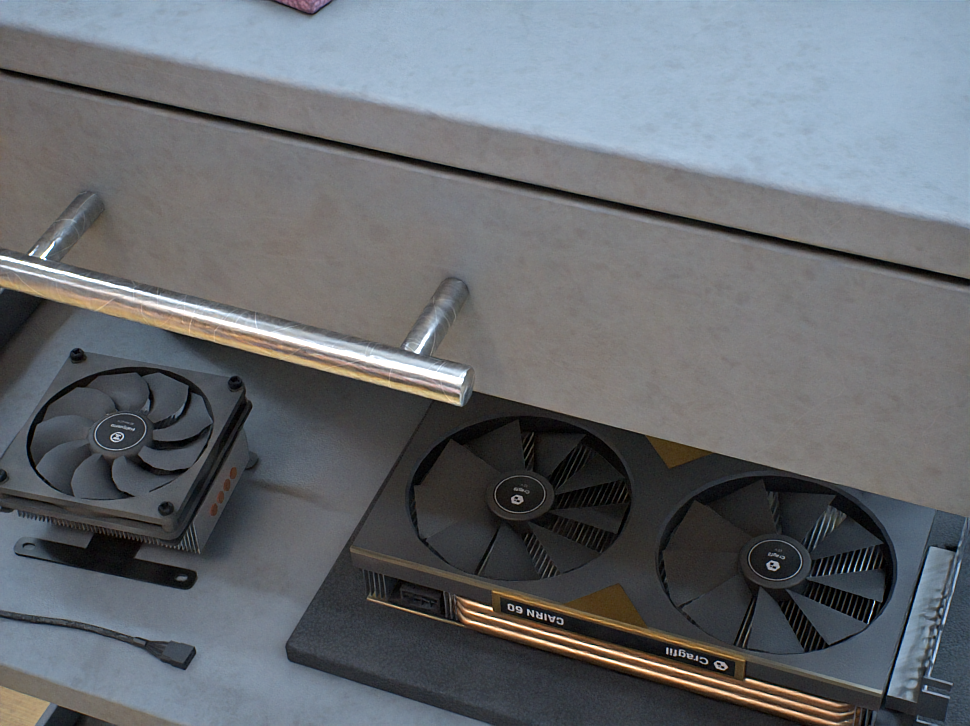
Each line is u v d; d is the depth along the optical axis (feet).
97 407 2.934
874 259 1.669
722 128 1.688
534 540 2.746
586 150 1.689
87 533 2.961
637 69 1.760
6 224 2.092
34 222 2.070
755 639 2.542
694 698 2.633
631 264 1.767
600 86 1.743
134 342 3.279
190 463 2.840
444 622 2.750
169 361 3.239
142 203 1.980
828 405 1.789
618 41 1.795
